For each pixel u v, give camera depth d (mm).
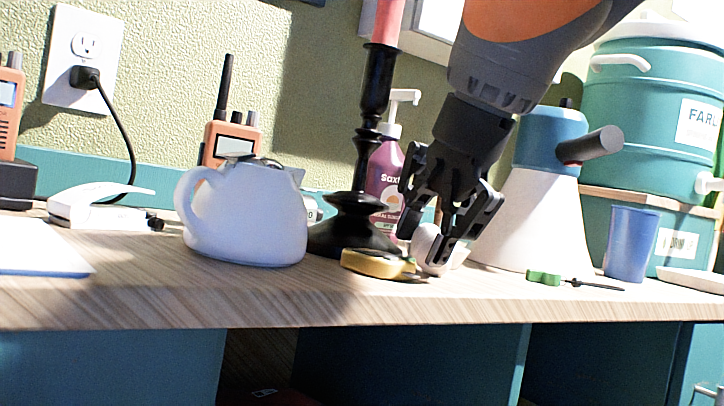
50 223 601
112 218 623
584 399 1062
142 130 870
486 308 638
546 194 911
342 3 1039
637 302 823
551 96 1408
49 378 394
